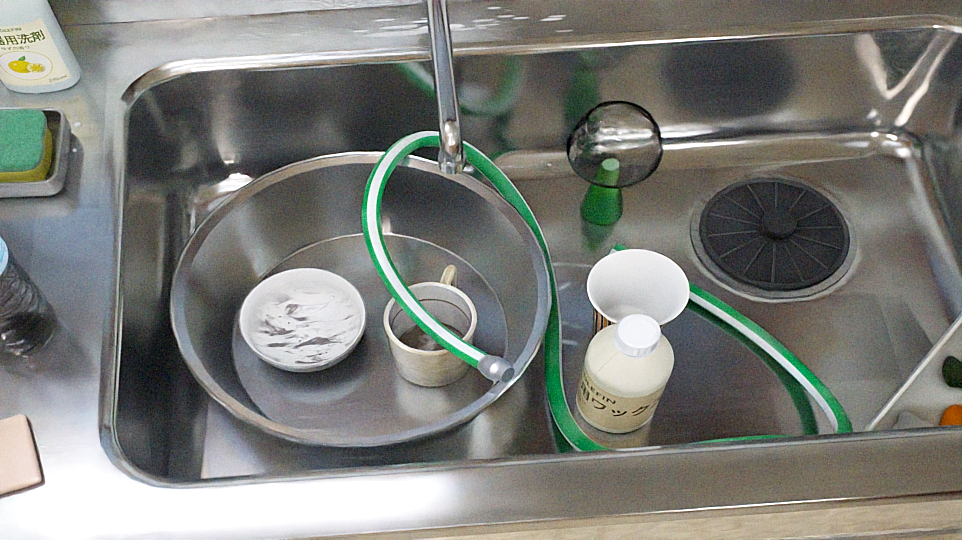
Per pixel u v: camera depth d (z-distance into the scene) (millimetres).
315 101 1192
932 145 1277
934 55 1191
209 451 1143
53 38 1057
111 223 1047
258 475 934
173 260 1217
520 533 988
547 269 1102
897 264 1240
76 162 1077
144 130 1149
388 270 1101
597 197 1230
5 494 924
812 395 1139
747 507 918
